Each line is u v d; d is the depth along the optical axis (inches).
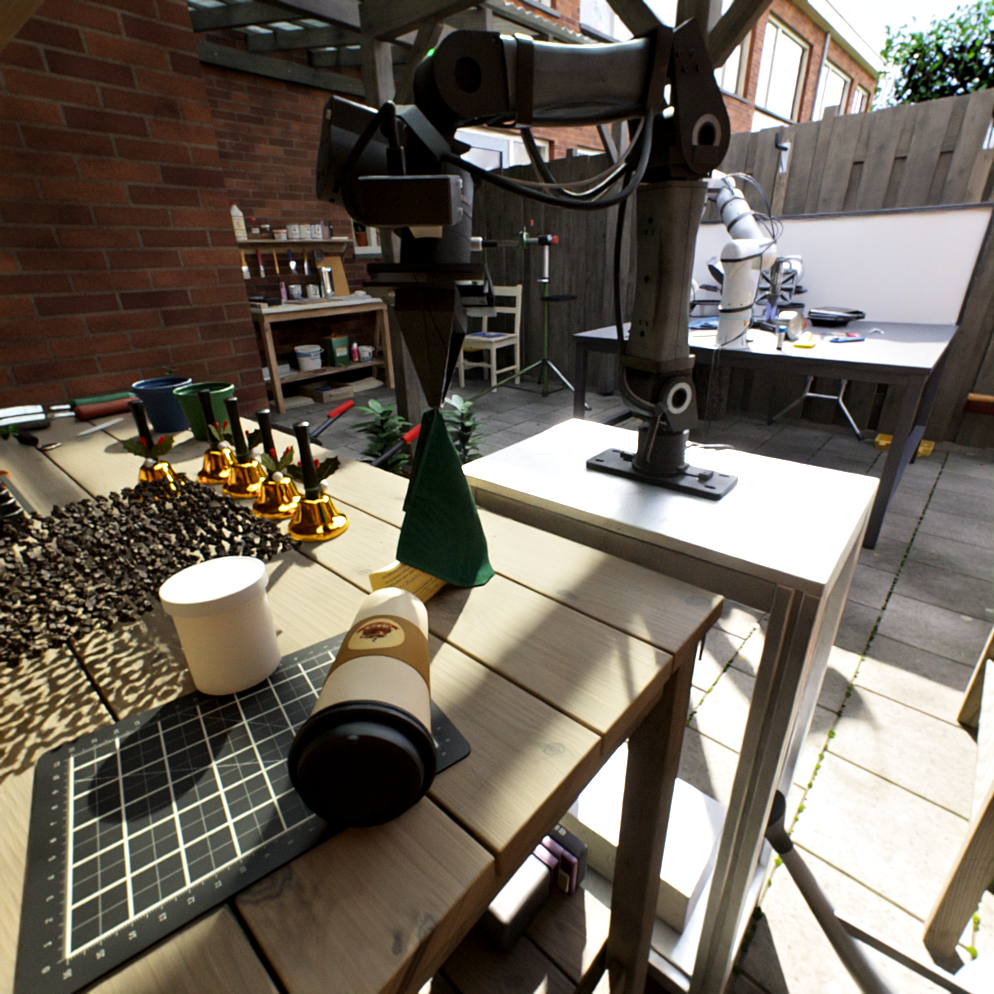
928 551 87.31
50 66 61.24
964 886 35.80
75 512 23.57
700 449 32.41
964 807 48.03
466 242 18.81
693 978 31.29
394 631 15.09
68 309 67.23
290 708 16.04
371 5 81.78
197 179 73.76
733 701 59.71
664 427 26.75
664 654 17.94
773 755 23.05
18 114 60.32
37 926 11.02
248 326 83.48
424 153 18.31
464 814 13.00
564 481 28.48
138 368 74.17
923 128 114.32
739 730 56.12
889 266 114.75
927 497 105.81
